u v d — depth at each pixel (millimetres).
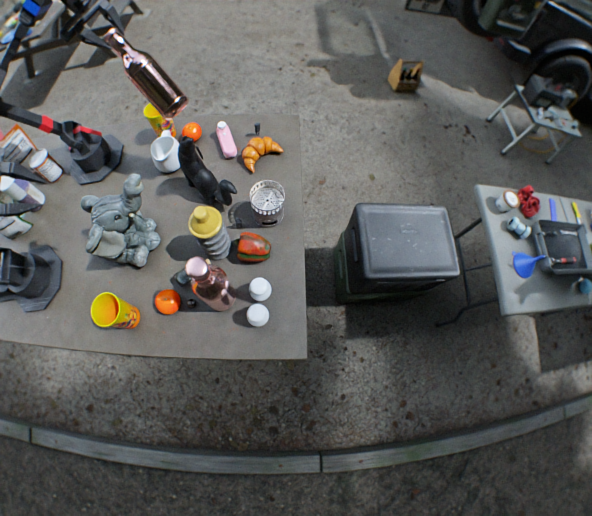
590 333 1746
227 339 723
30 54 2015
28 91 2250
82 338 694
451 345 1684
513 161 2212
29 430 1259
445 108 2340
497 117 2387
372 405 1558
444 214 1279
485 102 2444
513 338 1712
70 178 846
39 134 2052
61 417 1399
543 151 2312
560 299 1020
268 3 2788
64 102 2180
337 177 2006
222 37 2506
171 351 704
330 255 1823
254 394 1548
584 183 2249
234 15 2667
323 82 2323
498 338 1709
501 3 1305
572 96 1706
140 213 773
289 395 1557
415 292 1473
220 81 2273
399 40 2667
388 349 1662
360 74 2390
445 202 2004
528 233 1044
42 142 894
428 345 1679
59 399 1436
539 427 1418
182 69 2320
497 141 2271
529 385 1612
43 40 2587
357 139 2129
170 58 2377
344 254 1511
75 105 2164
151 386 1517
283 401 1545
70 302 721
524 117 2449
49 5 402
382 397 1574
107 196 595
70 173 852
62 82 2278
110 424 1427
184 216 820
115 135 907
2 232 708
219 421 1489
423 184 2039
